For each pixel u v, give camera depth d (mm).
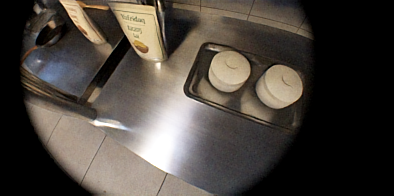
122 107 381
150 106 369
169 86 390
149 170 448
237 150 280
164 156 300
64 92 374
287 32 414
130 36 359
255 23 456
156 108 364
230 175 256
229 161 271
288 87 251
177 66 420
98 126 363
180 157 294
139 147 319
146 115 358
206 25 489
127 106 380
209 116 330
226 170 263
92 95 649
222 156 280
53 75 499
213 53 420
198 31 480
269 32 427
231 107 330
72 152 516
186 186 403
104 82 677
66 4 406
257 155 265
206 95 357
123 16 321
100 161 485
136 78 423
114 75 444
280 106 276
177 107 355
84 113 334
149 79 414
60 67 514
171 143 313
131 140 331
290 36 404
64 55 547
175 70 414
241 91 345
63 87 457
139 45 372
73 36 605
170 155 299
